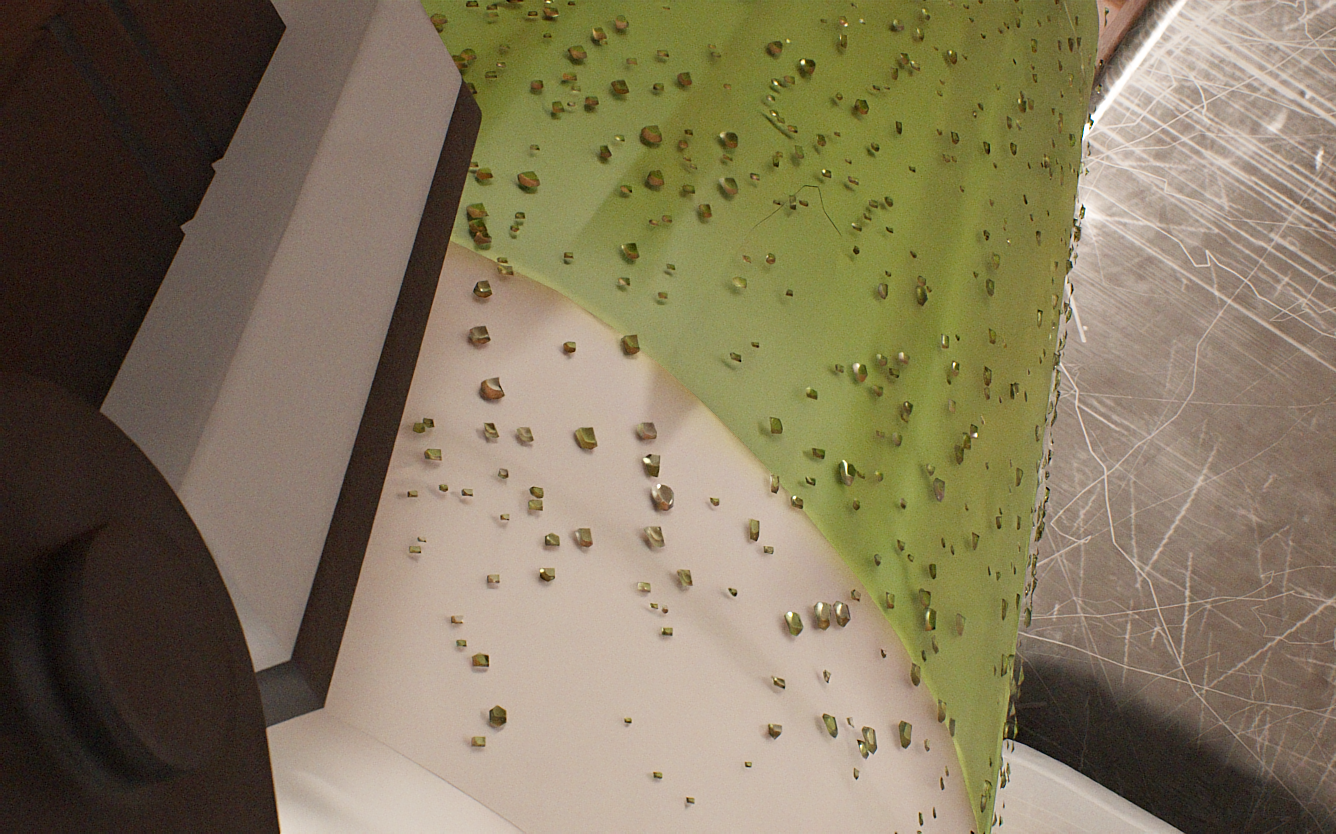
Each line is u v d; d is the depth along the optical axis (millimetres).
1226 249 407
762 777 87
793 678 93
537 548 86
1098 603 463
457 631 81
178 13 67
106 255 58
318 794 65
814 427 106
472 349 95
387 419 61
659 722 84
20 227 54
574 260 103
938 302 124
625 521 91
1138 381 429
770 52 127
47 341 53
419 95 73
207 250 61
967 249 131
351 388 59
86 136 59
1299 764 467
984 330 129
